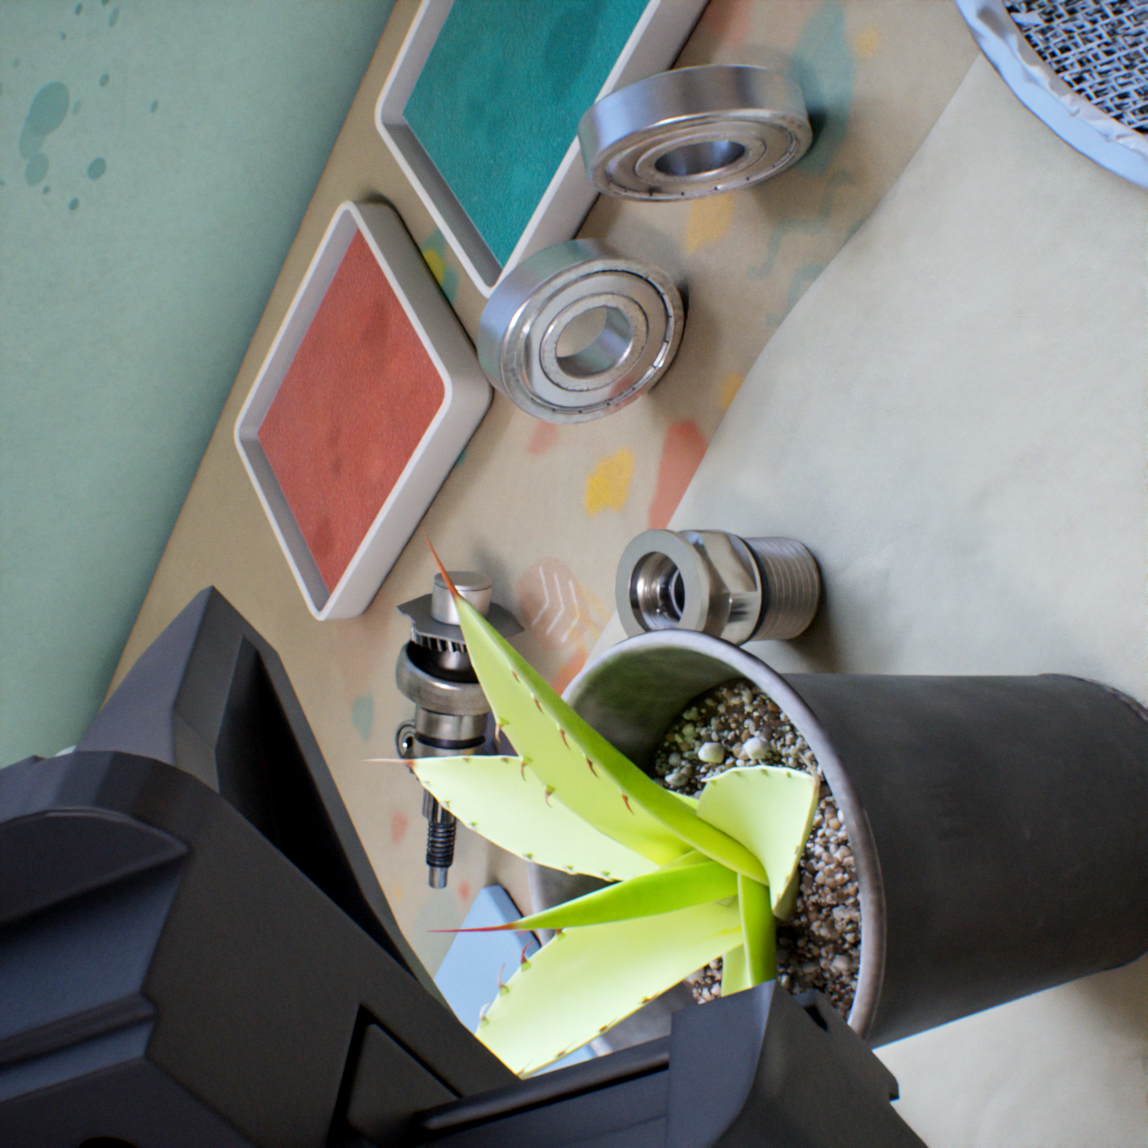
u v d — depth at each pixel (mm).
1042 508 474
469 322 696
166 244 800
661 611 544
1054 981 427
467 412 680
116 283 807
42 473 884
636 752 447
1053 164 465
